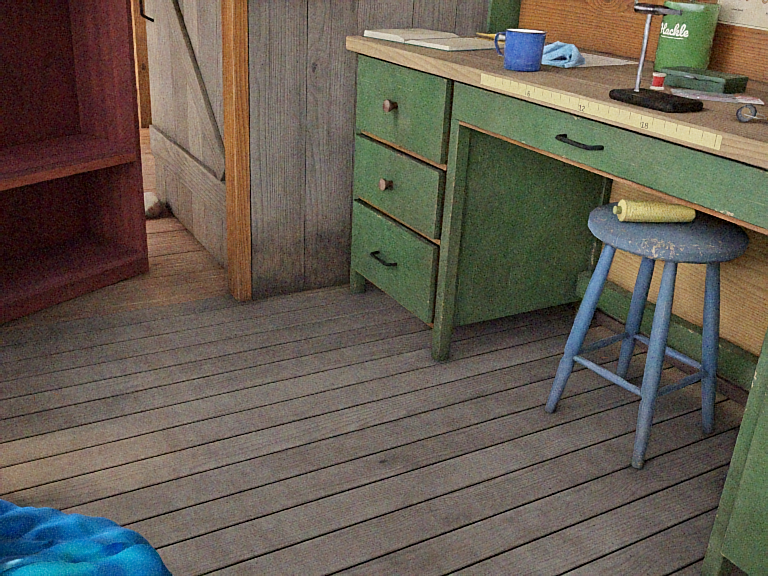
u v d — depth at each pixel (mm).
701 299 1972
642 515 1559
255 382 1954
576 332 1795
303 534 1459
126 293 2398
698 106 1327
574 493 1613
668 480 1670
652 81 1553
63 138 2433
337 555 1413
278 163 2277
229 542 1429
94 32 2337
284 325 2254
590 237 2227
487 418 1857
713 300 1714
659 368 1641
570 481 1649
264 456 1674
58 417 1767
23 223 2430
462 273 2038
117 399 1849
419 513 1530
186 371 1985
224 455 1670
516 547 1463
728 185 1215
